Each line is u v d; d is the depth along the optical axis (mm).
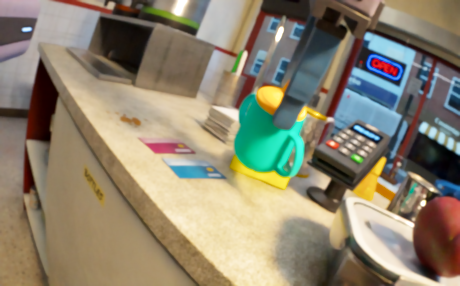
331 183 480
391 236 245
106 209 380
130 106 588
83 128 443
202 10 863
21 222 1174
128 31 1225
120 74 831
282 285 234
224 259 245
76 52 965
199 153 482
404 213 378
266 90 327
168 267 280
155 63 803
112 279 378
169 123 580
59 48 1009
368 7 176
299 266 272
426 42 2102
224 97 940
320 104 3001
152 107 649
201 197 341
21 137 1932
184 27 844
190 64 895
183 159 427
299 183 534
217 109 606
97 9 2314
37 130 1177
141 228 314
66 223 533
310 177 602
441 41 1911
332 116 2976
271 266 258
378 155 453
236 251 263
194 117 710
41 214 1168
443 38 1891
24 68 2044
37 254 1058
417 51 2301
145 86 818
